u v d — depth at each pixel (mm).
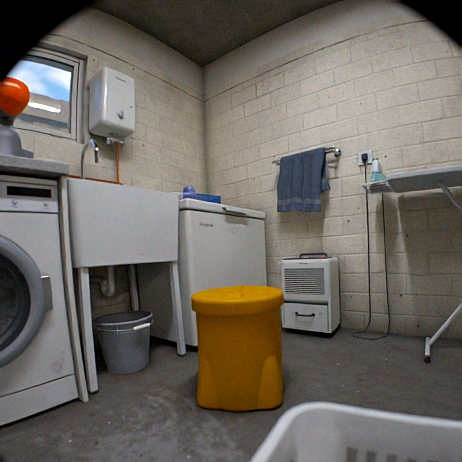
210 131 2335
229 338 890
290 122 1896
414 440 404
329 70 1689
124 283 1774
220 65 2207
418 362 1197
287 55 1847
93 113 1477
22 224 840
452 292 1423
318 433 476
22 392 829
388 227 1596
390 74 1479
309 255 1909
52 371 918
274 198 2030
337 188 1753
